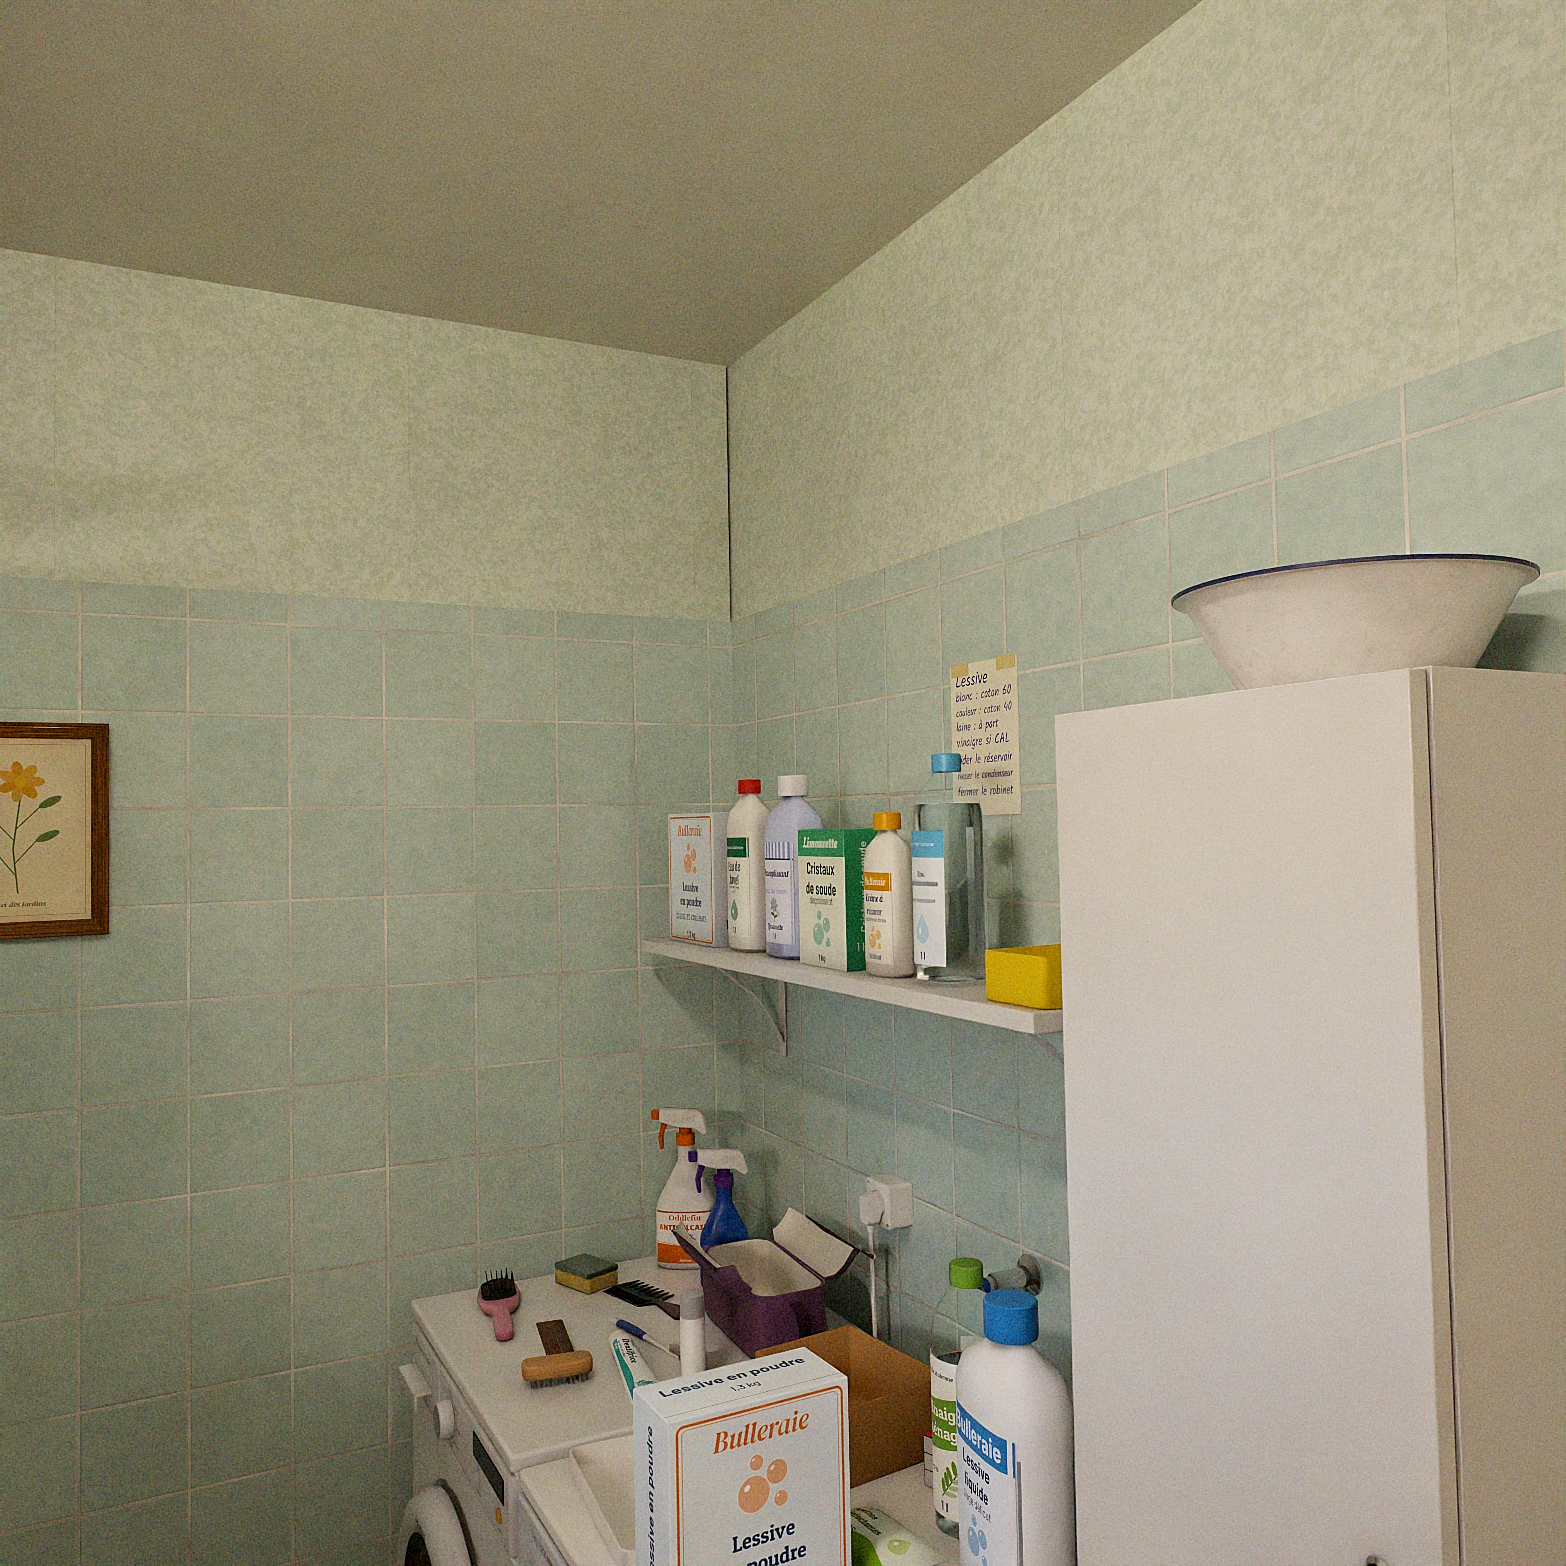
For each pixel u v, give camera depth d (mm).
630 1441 1534
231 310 2083
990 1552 1207
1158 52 1465
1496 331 1106
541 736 2285
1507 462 1091
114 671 1978
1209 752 962
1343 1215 857
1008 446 1711
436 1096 2174
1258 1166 921
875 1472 1479
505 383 2288
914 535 1912
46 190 1768
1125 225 1513
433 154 1694
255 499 2087
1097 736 1072
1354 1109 850
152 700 2000
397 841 2162
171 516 2029
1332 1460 865
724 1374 1255
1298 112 1291
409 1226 2144
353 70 1504
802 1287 1908
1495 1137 832
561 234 1928
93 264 1993
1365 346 1222
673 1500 1154
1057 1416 1187
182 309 2049
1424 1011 808
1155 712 1012
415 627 2191
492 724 2245
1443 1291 805
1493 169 1108
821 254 2012
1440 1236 806
